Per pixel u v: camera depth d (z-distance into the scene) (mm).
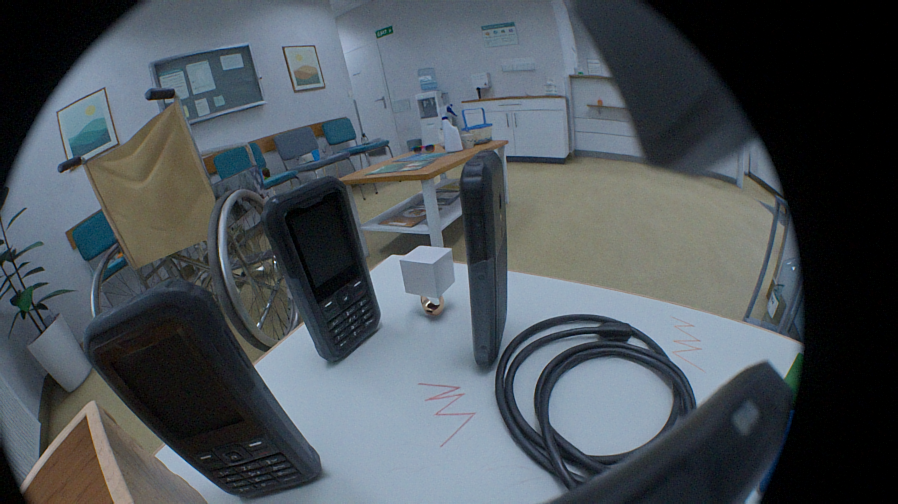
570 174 2484
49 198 1101
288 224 171
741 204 1527
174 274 1291
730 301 784
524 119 2791
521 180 2470
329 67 2637
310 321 206
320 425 191
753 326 151
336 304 216
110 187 742
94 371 1343
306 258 189
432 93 3156
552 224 1593
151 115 1535
